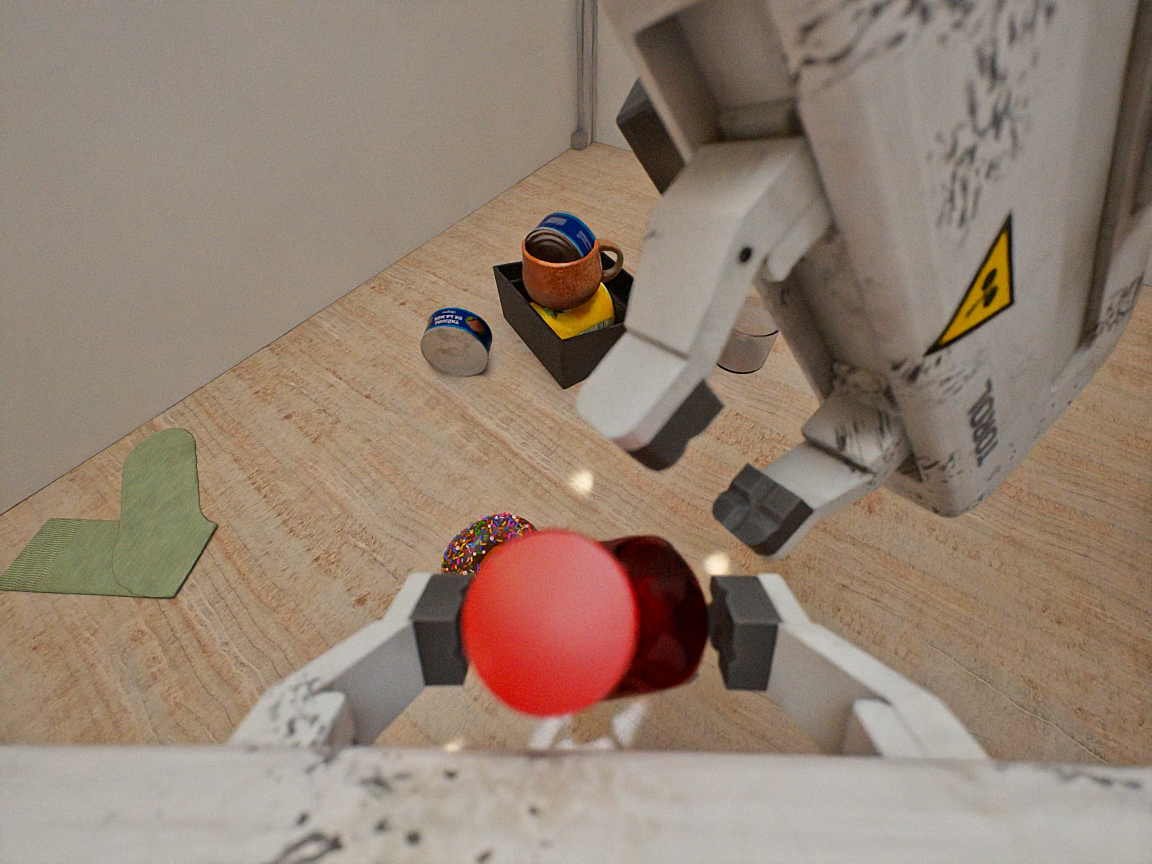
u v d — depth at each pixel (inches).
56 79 15.40
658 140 5.63
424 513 18.93
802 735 14.14
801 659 3.18
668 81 2.67
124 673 15.65
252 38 18.94
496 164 33.03
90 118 16.37
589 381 3.25
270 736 2.54
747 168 2.48
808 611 16.28
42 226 16.60
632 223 31.86
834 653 3.02
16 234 16.20
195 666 15.71
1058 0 2.23
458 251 30.31
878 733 2.47
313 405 22.59
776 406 21.86
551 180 35.86
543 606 1.97
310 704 2.71
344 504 19.27
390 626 3.37
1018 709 14.44
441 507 19.07
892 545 17.66
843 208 2.45
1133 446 20.07
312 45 20.72
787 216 2.45
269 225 22.60
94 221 17.60
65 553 18.18
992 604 16.30
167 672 15.63
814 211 2.52
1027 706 14.48
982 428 4.39
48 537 18.61
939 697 14.66
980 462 4.78
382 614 16.56
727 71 2.60
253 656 15.85
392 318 26.39
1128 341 23.84
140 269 19.35
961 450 4.42
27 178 15.84
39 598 17.25
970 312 3.21
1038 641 15.57
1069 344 4.69
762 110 2.57
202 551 18.18
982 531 17.92
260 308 24.05
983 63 2.18
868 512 18.50
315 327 26.07
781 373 23.12
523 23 29.47
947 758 2.34
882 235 2.51
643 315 3.01
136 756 2.18
